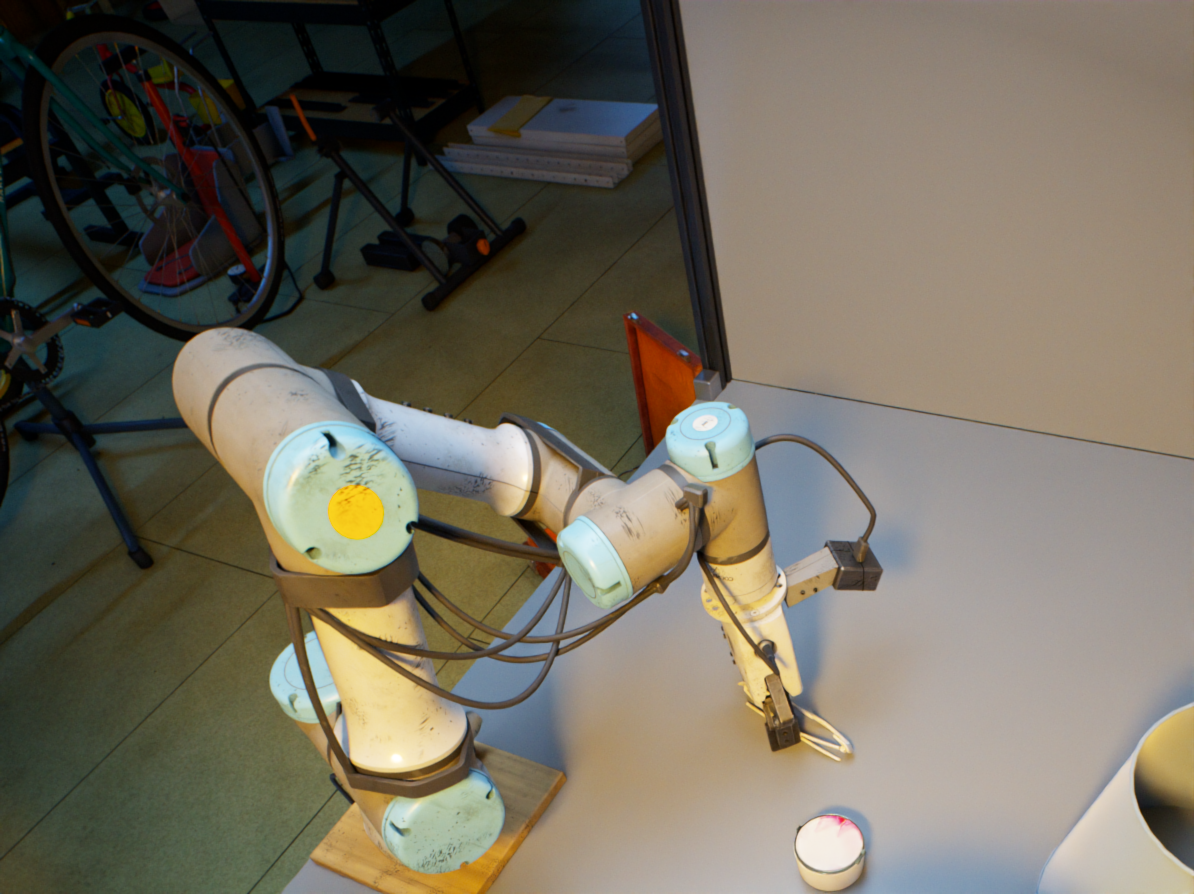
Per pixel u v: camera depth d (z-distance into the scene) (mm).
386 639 529
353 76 3722
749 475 625
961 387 1080
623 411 2460
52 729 2017
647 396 2016
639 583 622
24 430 2662
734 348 1172
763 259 1058
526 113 3432
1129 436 1039
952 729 855
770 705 895
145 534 2381
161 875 1763
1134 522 982
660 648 953
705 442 597
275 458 429
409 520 476
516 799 846
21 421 2675
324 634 522
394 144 3651
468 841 656
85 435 2560
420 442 568
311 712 655
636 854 815
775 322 1117
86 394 2814
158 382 2808
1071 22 769
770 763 856
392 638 532
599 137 3265
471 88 3575
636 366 1964
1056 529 989
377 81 3674
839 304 1062
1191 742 672
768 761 857
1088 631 904
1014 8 778
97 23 2075
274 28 4657
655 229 3017
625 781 862
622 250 2961
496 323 2789
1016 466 1053
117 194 3669
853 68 865
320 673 663
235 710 1990
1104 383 1002
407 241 2817
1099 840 626
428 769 599
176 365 494
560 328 2733
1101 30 765
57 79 2009
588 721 908
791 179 971
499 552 609
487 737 910
